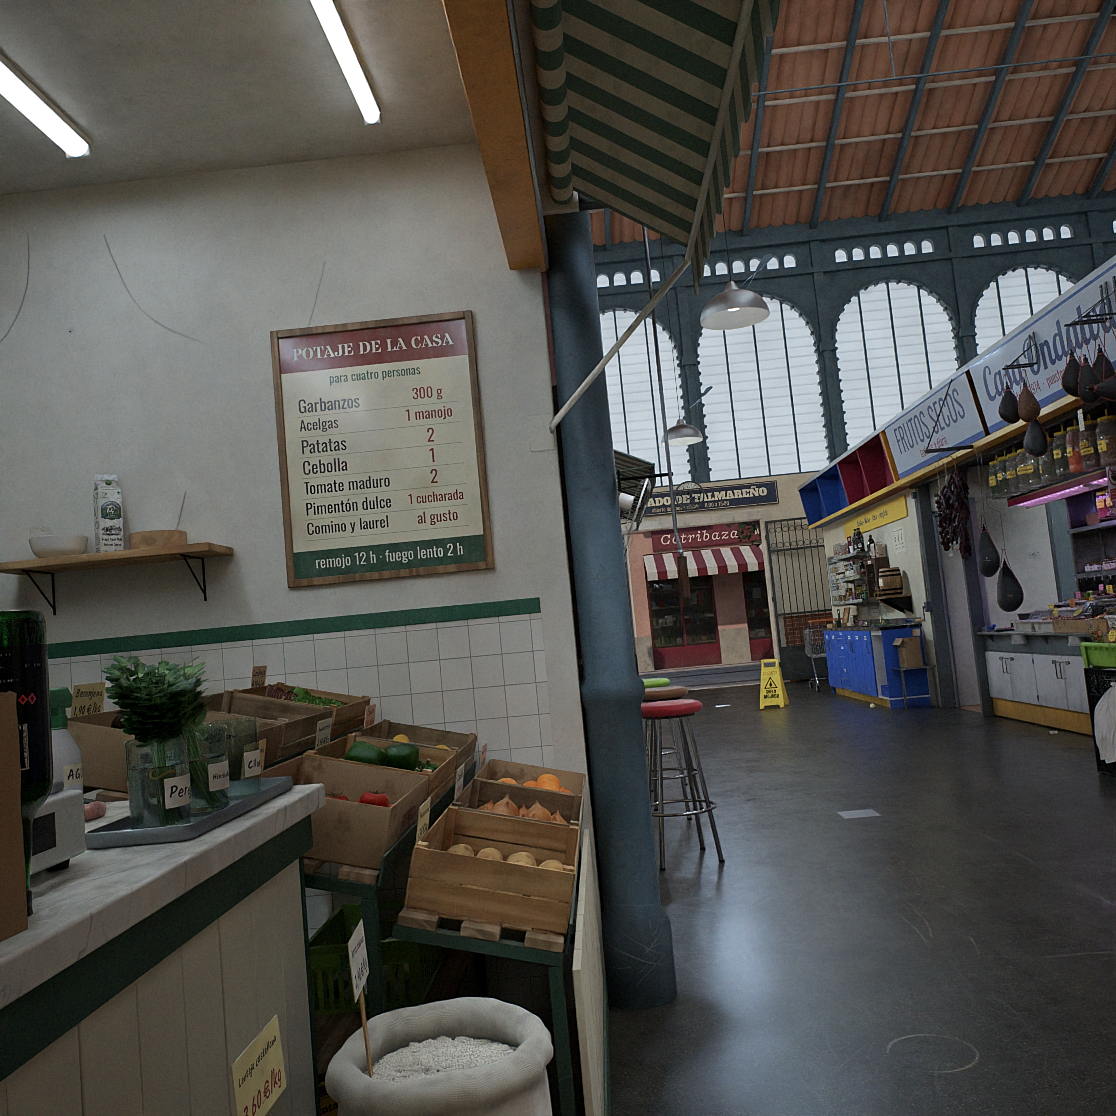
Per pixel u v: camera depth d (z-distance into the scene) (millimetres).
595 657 3082
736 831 5296
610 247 17148
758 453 17045
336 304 3234
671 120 2424
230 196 3280
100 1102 1016
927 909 3652
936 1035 2589
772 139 15593
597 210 16552
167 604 3178
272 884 1574
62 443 3236
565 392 3168
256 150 3184
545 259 3146
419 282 3228
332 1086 1435
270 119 3010
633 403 17228
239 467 3204
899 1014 2743
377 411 3191
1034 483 7571
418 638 3130
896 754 7473
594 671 3082
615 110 2518
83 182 3285
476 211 3239
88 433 3235
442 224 3241
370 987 1744
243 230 3268
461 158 3256
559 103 2532
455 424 3176
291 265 3251
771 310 17228
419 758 2616
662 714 4679
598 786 3067
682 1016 2870
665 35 2110
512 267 3197
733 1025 2773
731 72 2062
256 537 3183
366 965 1571
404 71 2825
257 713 2644
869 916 3633
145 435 3226
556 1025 1725
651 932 2980
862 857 4498
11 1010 854
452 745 3039
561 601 3124
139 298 3265
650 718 4754
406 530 3155
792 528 16657
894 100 15134
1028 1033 2550
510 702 3102
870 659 11287
